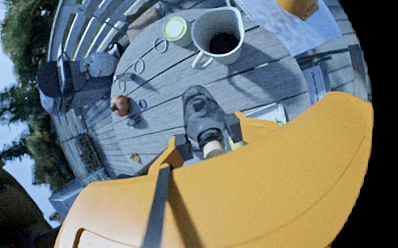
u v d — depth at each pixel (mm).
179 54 375
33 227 98
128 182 59
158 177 51
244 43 246
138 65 493
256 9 209
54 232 88
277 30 198
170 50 389
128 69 551
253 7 212
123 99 551
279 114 236
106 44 1682
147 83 494
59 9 575
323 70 165
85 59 1049
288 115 220
